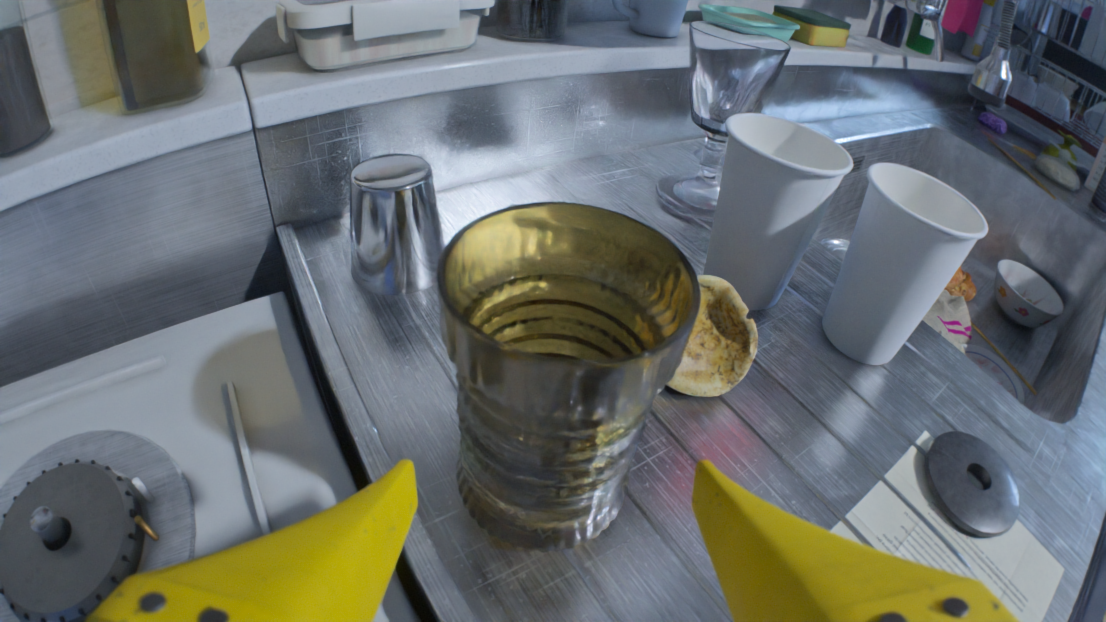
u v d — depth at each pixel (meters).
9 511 0.186
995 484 0.225
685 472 0.245
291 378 0.298
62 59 0.280
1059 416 0.317
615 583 0.202
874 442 0.261
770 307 0.343
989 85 0.497
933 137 0.788
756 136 0.326
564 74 0.414
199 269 0.352
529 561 0.208
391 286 0.324
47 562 0.174
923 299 0.264
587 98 0.450
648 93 0.482
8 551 0.170
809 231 0.296
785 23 0.560
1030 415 0.276
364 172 0.302
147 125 0.271
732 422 0.269
